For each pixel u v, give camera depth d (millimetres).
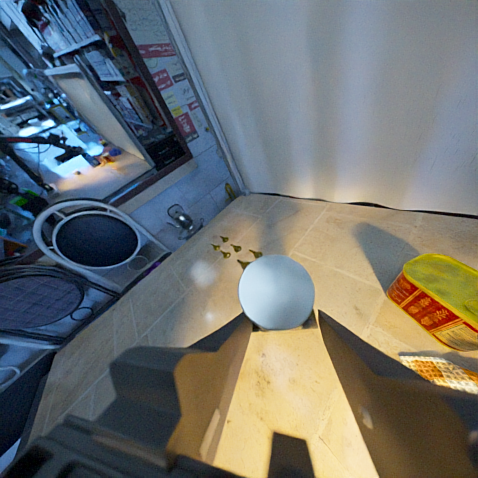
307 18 241
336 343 76
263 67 322
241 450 192
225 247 492
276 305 69
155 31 804
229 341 75
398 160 286
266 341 264
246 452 190
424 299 177
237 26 305
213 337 75
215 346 68
